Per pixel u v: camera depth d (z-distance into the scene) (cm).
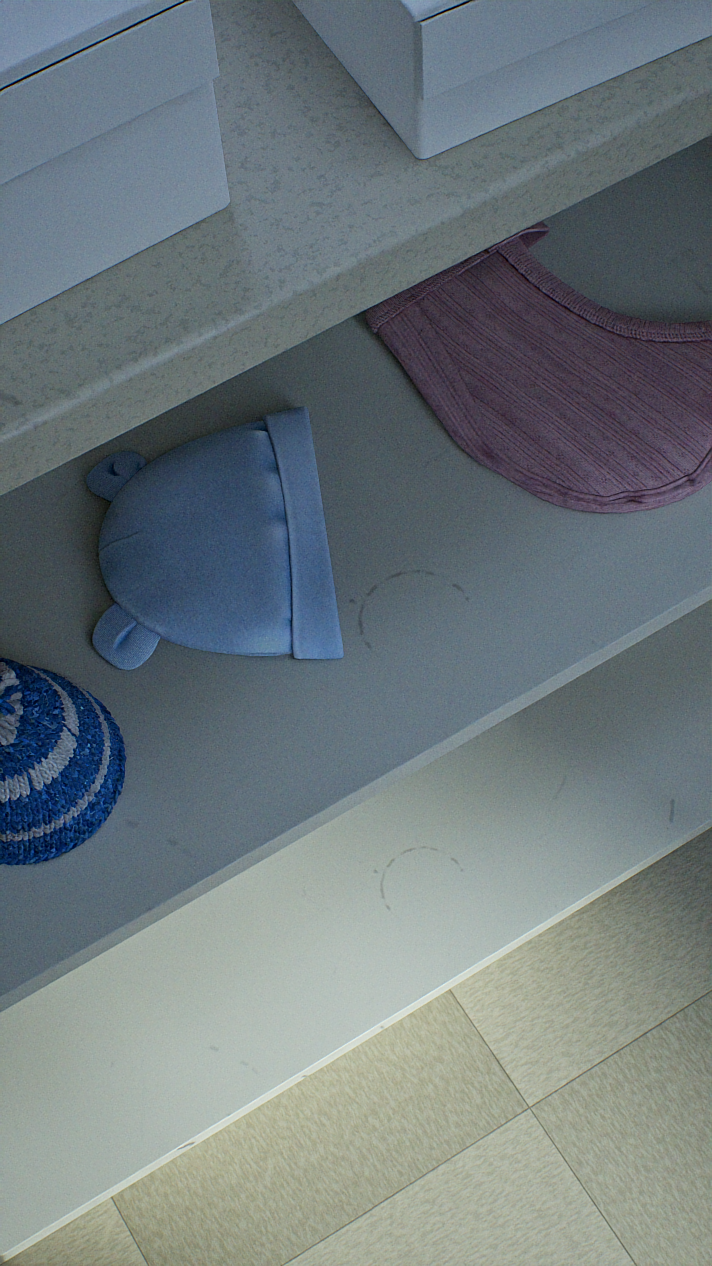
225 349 58.0
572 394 109.3
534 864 138.7
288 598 101.7
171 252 58.7
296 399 111.8
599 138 60.6
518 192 60.2
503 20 56.3
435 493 107.8
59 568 106.3
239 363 59.0
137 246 58.4
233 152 60.8
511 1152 137.8
